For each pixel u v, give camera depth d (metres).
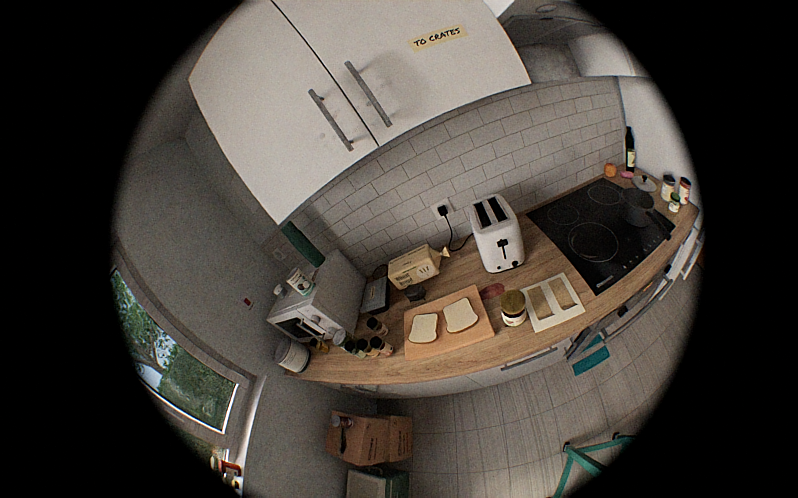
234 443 0.243
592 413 0.372
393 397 1.012
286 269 1.050
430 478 0.531
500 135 0.578
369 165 0.678
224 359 0.511
